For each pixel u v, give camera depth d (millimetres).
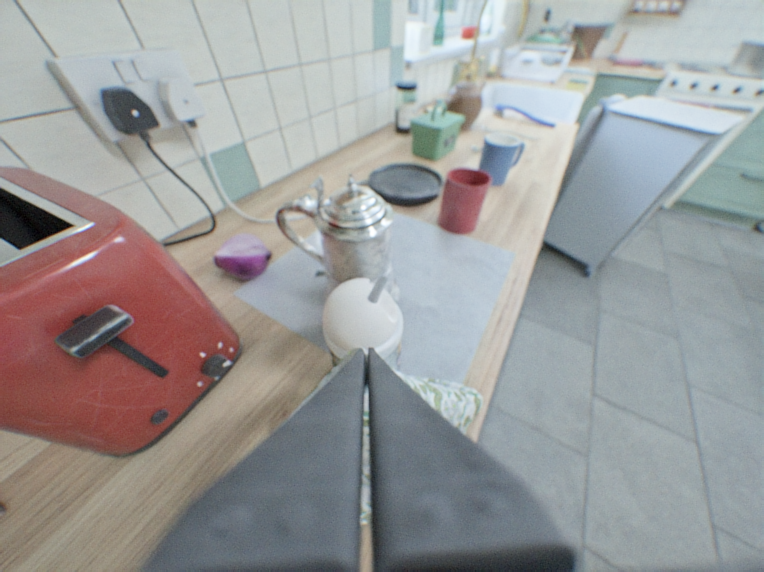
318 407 78
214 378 288
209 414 280
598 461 1029
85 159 358
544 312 1522
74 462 250
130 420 222
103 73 322
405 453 57
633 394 1207
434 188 593
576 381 1246
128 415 219
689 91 1789
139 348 208
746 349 1374
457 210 464
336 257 293
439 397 215
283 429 66
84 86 314
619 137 1293
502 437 1081
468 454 56
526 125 958
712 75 1714
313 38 571
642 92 1909
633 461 1030
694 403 1183
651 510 930
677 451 1055
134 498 232
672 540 879
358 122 806
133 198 418
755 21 1801
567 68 1823
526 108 1475
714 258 1869
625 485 978
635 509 932
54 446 258
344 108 733
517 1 1637
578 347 1370
